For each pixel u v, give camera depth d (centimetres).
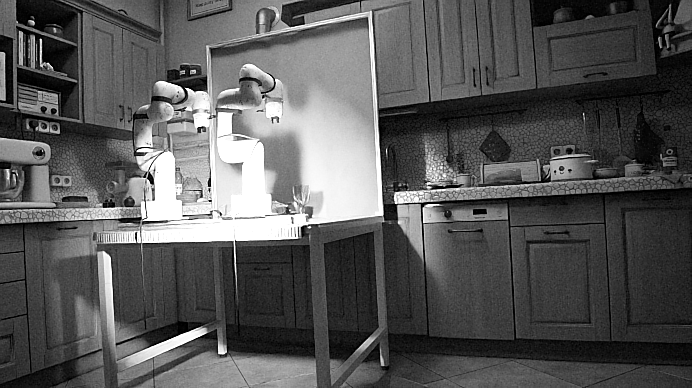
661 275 200.1
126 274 259.6
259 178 162.3
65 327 220.9
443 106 277.0
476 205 229.8
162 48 331.7
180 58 372.3
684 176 193.7
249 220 157.2
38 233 210.9
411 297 242.2
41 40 246.2
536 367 212.2
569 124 267.0
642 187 199.6
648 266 202.0
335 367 228.8
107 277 180.9
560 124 268.8
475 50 254.0
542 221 218.4
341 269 256.8
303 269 264.4
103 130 292.2
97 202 310.0
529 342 224.7
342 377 160.9
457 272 233.2
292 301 266.7
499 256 225.8
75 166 295.1
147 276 274.7
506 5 248.1
